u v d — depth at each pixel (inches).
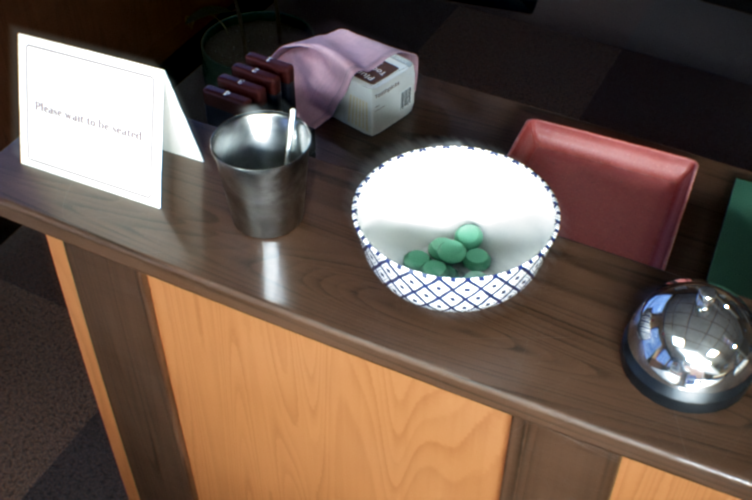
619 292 26.81
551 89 107.53
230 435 36.75
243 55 96.44
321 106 44.07
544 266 27.53
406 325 26.03
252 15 100.87
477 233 27.13
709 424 23.67
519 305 26.50
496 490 31.26
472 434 29.99
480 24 116.89
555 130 41.95
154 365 35.29
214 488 40.16
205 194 29.71
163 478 40.88
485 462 30.59
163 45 103.79
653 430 23.58
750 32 116.53
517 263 26.56
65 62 28.58
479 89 107.48
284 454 35.81
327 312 26.36
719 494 26.68
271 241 28.27
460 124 43.91
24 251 90.06
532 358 25.21
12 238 91.30
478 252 26.87
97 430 75.97
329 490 35.97
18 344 82.11
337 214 29.05
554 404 24.18
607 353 25.30
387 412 31.26
